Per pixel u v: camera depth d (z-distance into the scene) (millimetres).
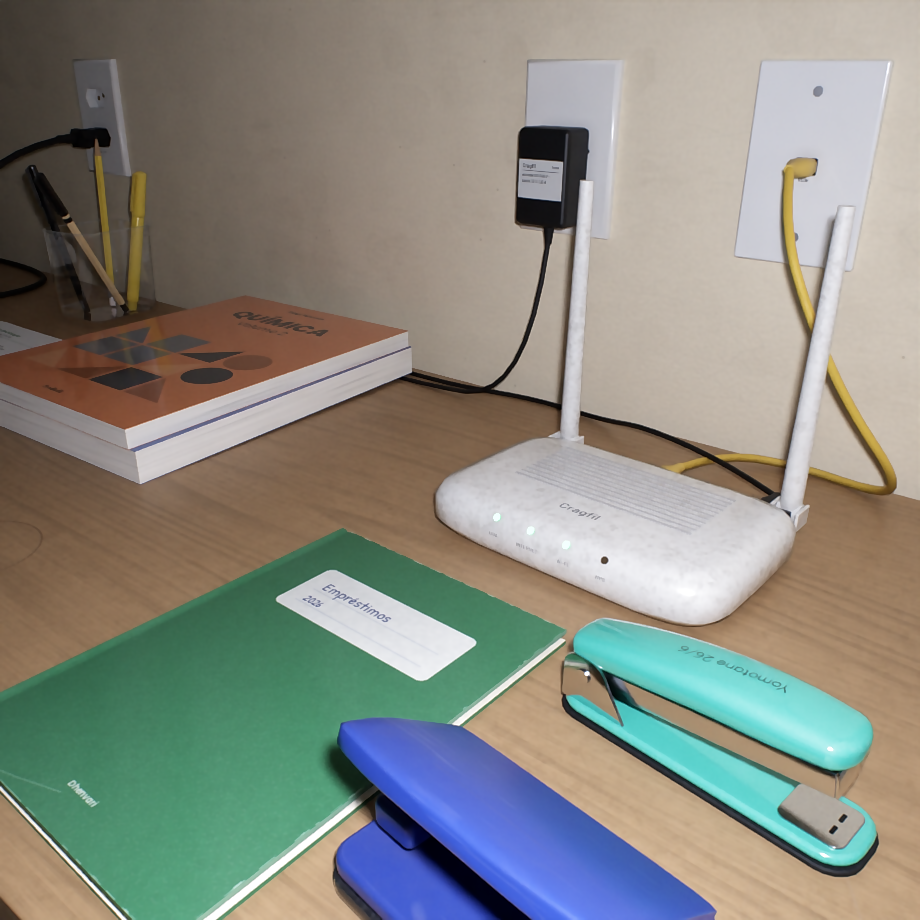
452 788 235
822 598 440
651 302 630
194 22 831
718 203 578
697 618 401
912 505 538
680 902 224
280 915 270
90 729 334
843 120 511
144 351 681
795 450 468
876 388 553
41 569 456
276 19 766
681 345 626
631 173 609
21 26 1011
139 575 451
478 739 289
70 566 459
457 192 705
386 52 705
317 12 736
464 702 351
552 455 525
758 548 429
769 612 428
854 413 499
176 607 411
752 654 396
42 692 353
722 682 304
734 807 307
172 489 545
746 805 305
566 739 344
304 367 649
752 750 304
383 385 732
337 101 753
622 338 653
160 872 275
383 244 771
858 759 278
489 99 660
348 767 317
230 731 334
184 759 320
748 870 288
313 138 783
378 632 394
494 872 209
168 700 350
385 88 717
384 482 558
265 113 811
